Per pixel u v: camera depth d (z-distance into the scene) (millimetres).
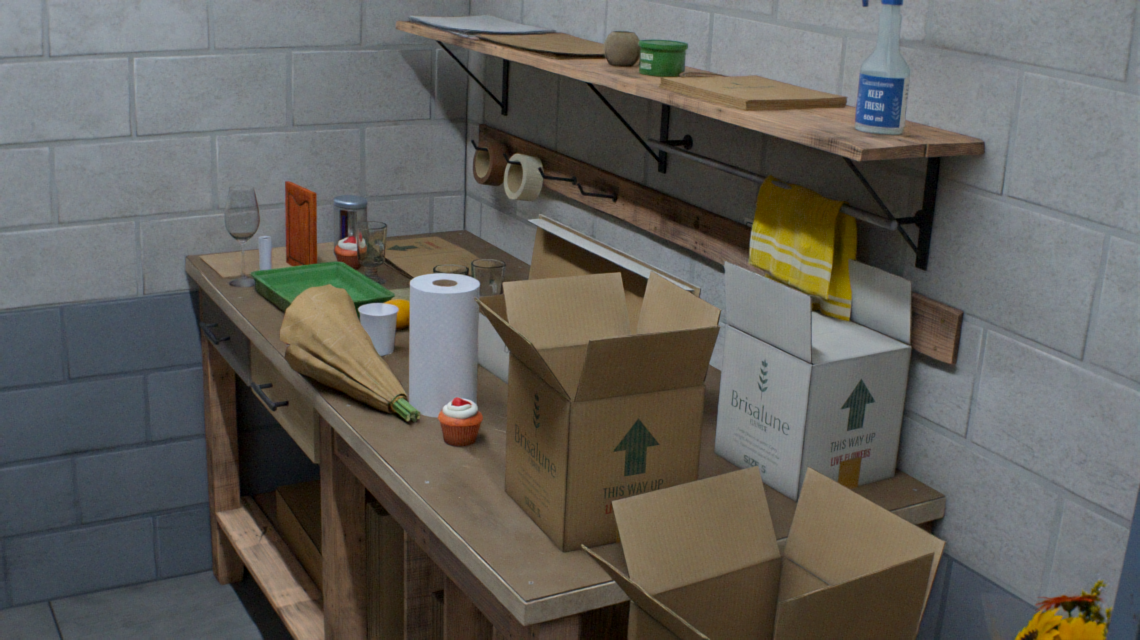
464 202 3674
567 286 2072
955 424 2116
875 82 1943
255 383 2771
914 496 2139
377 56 3400
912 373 2192
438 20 3182
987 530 2080
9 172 3016
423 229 3616
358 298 2996
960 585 2145
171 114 3174
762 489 1961
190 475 3476
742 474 1949
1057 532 1952
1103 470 1861
